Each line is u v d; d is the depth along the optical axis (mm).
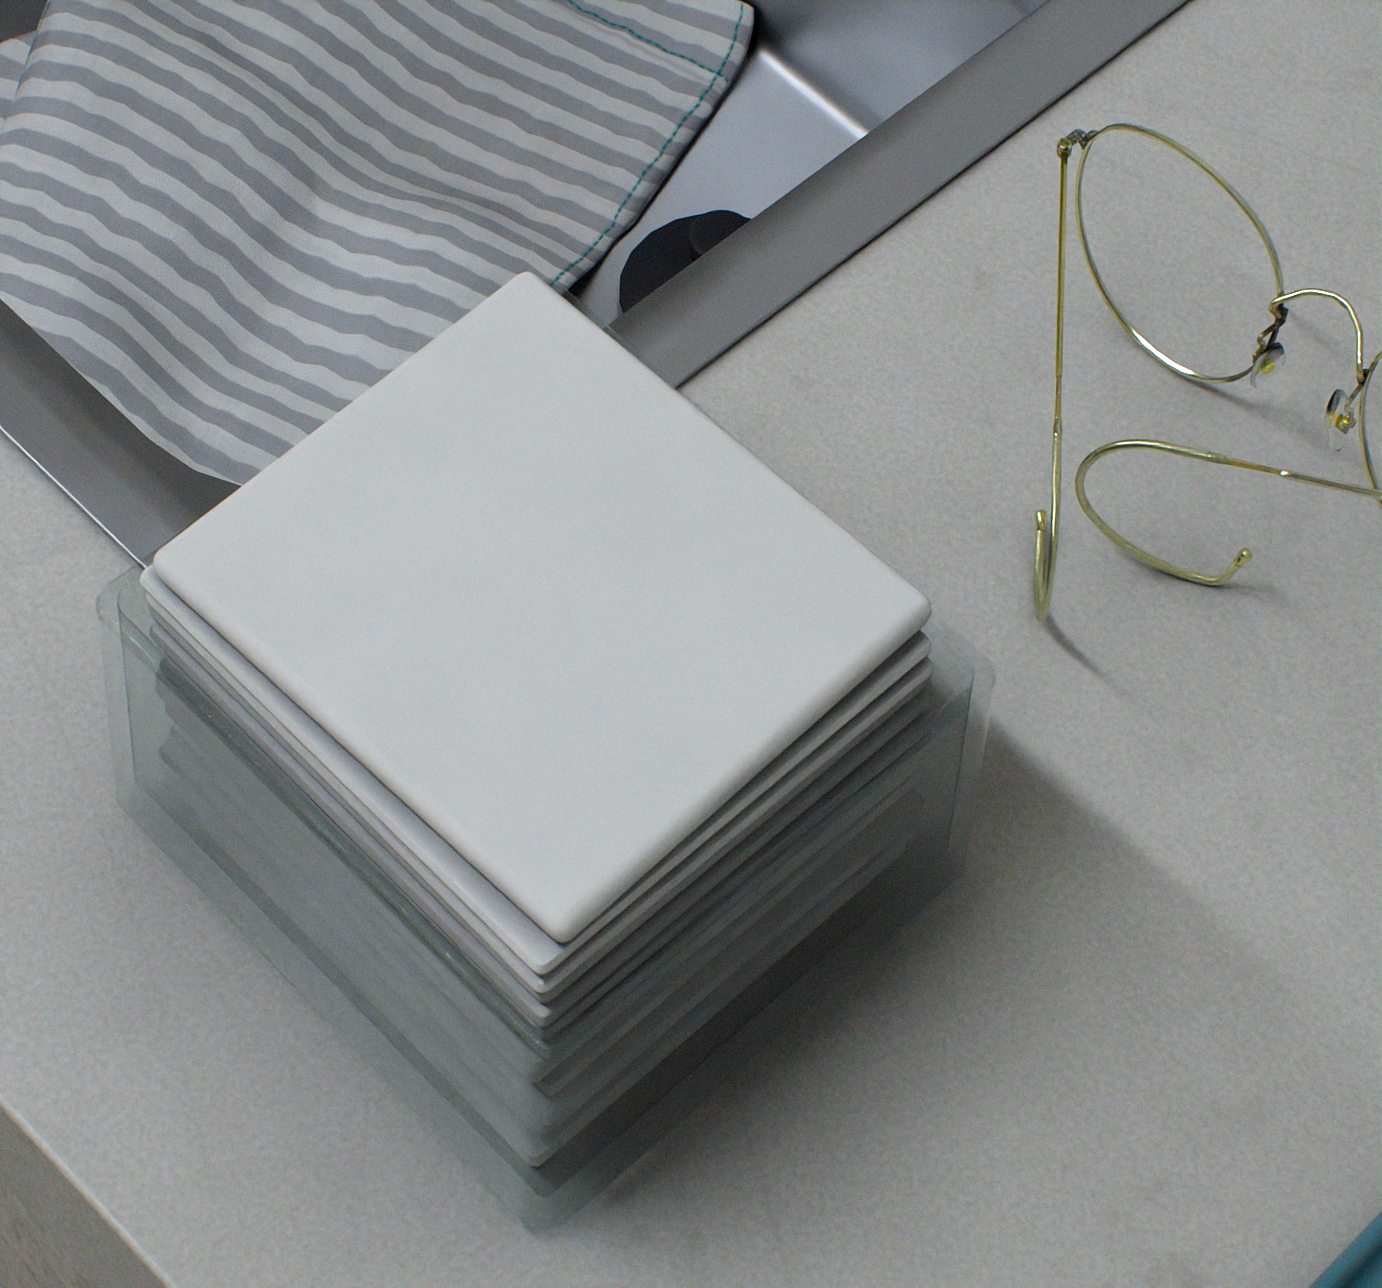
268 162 1015
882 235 854
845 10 1033
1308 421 826
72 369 820
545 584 699
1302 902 753
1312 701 782
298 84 1037
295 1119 716
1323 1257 707
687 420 723
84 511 798
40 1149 712
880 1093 724
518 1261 700
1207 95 884
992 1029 733
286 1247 700
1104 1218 710
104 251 988
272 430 974
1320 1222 711
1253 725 778
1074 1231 708
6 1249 836
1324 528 809
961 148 868
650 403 725
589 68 1060
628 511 710
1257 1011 738
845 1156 715
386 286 998
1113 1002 738
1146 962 743
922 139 869
